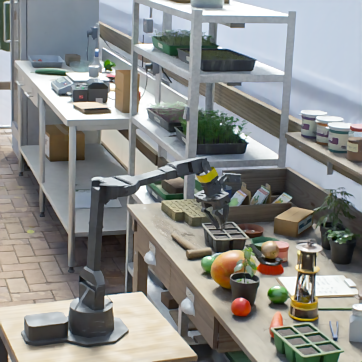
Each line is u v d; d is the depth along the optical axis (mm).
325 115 3465
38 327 2545
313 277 2603
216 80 3705
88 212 5547
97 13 7193
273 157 3899
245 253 2684
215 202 2740
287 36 3745
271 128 4129
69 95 5655
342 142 3250
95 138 7459
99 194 2532
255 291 2701
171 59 4075
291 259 3123
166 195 4360
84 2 7139
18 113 7046
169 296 4309
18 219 6127
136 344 2580
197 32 3622
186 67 3858
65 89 5622
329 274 3001
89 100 5430
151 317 2763
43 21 7081
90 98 5428
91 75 5775
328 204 3200
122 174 6431
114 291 4989
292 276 2969
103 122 5028
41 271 5228
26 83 6579
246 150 4002
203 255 3095
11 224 6019
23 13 7020
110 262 5419
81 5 7138
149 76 5878
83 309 2597
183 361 2519
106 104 5423
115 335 2610
